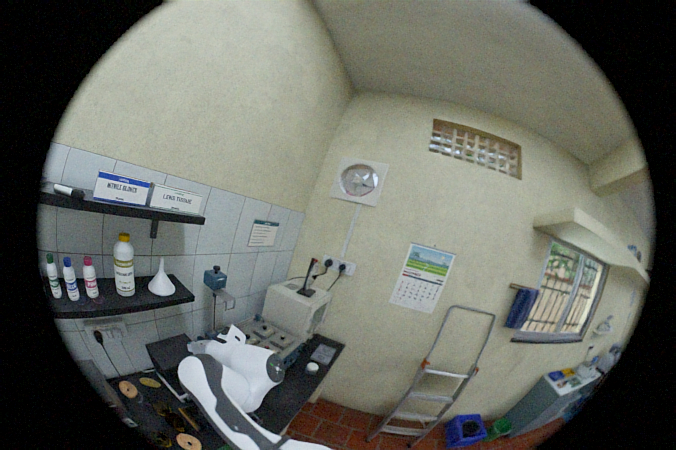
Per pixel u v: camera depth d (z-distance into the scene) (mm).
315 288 1227
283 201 1086
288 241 1259
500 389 771
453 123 1142
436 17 375
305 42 619
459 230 1082
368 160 1279
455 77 844
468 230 1064
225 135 573
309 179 1272
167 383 279
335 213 1310
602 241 396
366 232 1242
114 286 235
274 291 998
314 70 819
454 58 669
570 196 792
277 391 581
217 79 402
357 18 533
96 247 198
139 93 181
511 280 940
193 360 176
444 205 1120
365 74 1121
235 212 761
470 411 799
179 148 421
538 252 888
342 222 1291
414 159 1193
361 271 1229
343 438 703
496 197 1019
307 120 997
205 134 491
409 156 1204
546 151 875
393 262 1179
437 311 1069
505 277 957
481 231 1038
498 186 1018
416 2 298
